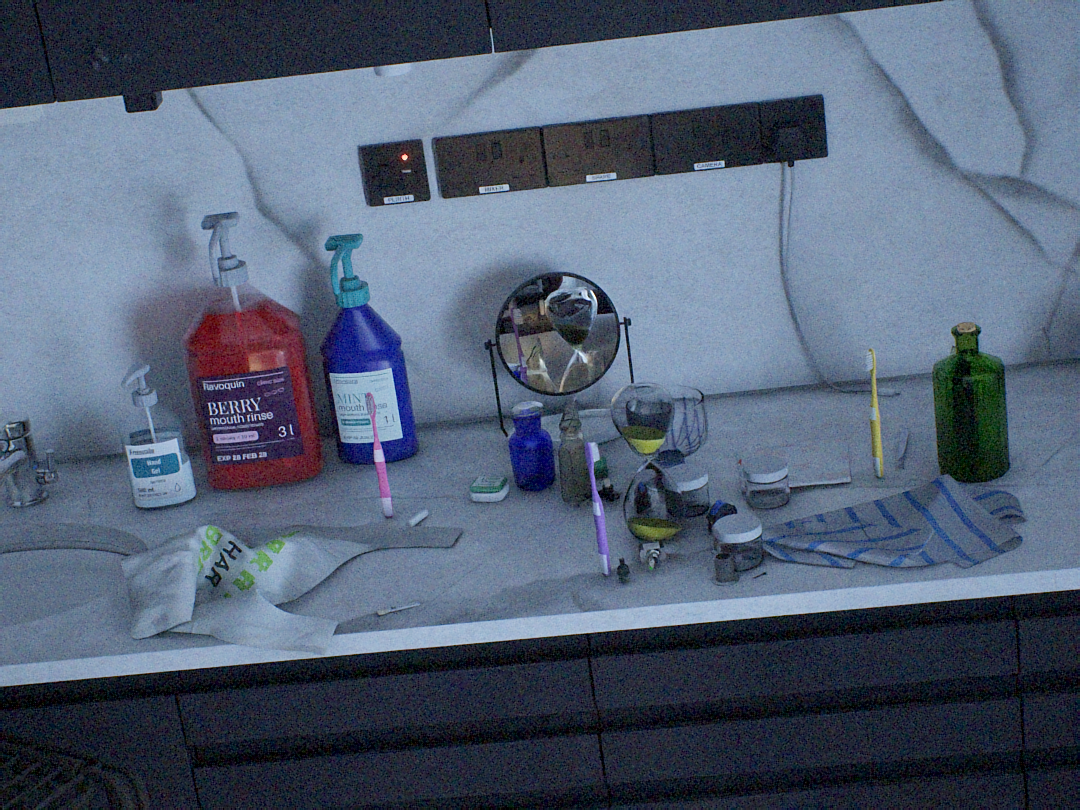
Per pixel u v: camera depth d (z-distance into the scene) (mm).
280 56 2655
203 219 2984
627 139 3026
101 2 2641
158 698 2722
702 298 3117
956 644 2642
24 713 2738
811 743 2703
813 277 3098
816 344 3136
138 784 2113
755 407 3121
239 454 3052
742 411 3114
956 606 2659
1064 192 3035
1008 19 2949
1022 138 3009
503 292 3128
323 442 3204
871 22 2959
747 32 2972
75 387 3214
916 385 3120
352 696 2708
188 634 2704
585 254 3101
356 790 2758
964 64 2975
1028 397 3034
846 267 3090
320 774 2752
